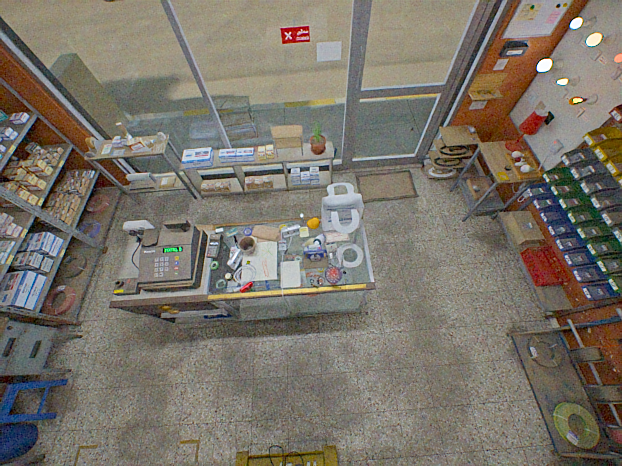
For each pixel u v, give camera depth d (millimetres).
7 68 1963
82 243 2830
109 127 3575
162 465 1967
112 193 3155
